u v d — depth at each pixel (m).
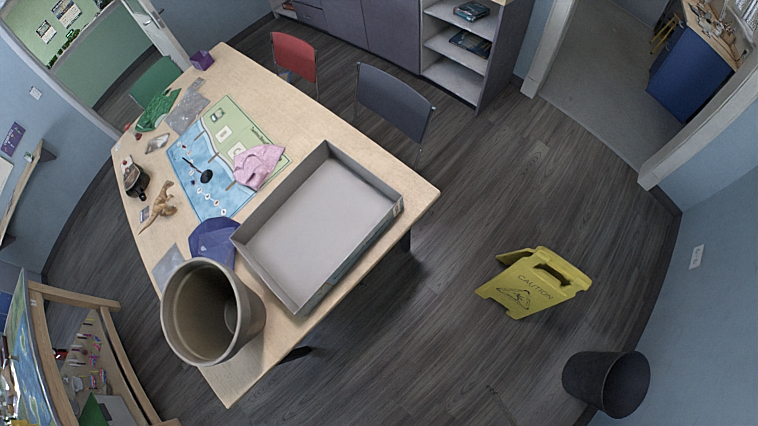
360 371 1.276
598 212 1.416
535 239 1.416
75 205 1.880
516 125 1.695
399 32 1.575
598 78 1.809
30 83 0.896
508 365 1.198
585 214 1.424
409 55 1.699
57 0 1.620
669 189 1.241
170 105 1.092
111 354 1.169
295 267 0.736
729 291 0.533
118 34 2.272
